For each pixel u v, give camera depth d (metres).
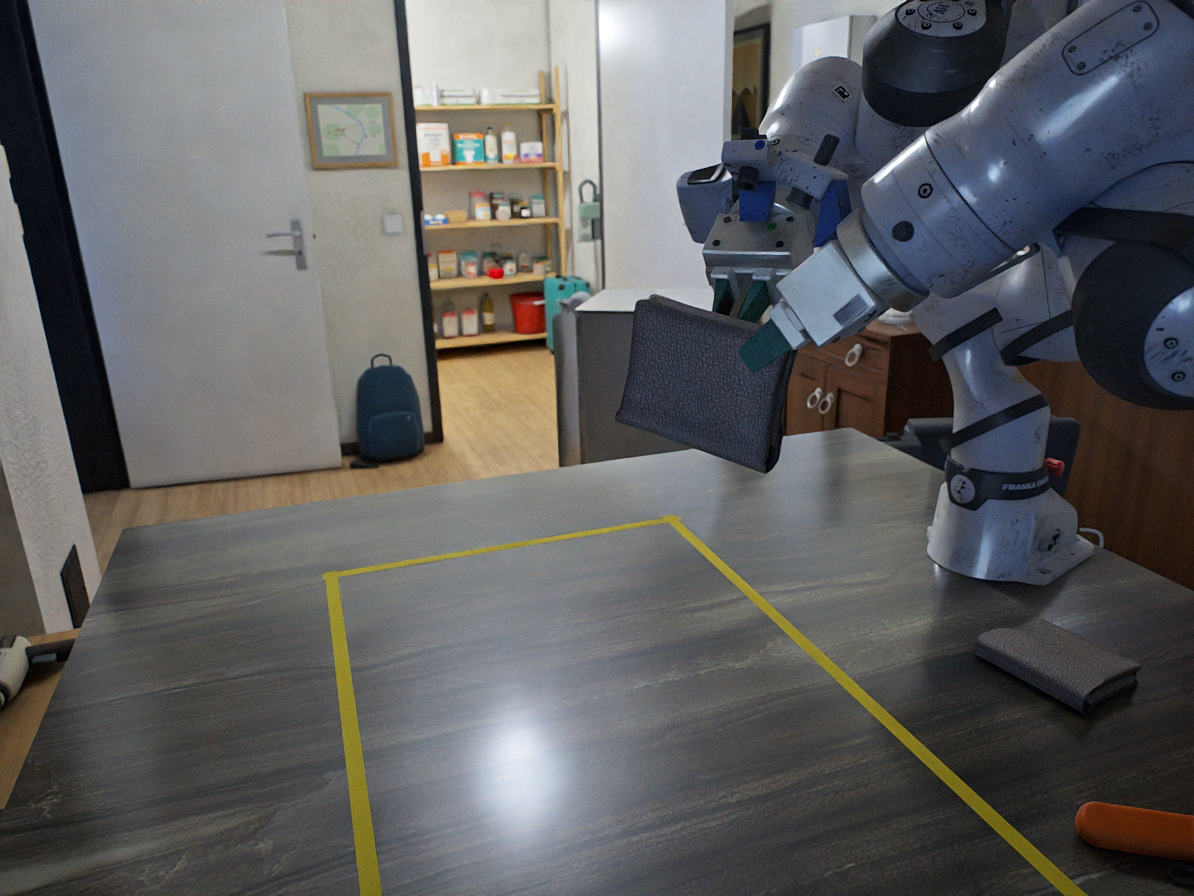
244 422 3.870
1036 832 0.720
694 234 0.782
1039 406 1.079
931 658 0.964
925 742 0.830
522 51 5.950
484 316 6.301
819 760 0.810
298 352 3.834
